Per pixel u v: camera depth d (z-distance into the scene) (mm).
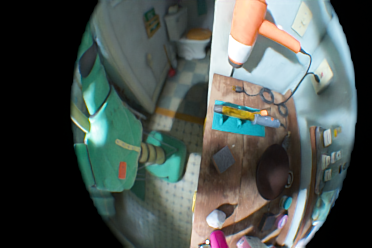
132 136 278
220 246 104
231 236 172
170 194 811
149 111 1086
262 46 292
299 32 172
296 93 340
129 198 592
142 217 532
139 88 799
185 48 1445
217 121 336
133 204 575
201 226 187
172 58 1451
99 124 117
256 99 397
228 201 235
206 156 290
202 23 1530
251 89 415
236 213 217
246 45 214
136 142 305
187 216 723
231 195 244
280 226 141
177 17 950
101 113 127
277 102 408
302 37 181
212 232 173
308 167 184
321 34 100
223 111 313
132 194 645
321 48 132
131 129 277
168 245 414
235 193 247
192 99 1324
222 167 247
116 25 258
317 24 90
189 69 1538
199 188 246
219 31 269
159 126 1119
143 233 370
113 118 176
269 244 104
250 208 222
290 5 123
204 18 1441
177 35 1169
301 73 297
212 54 350
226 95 386
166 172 772
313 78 197
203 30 1340
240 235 171
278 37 162
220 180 263
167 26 1018
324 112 150
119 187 148
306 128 250
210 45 1873
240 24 177
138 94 796
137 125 322
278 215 191
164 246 377
